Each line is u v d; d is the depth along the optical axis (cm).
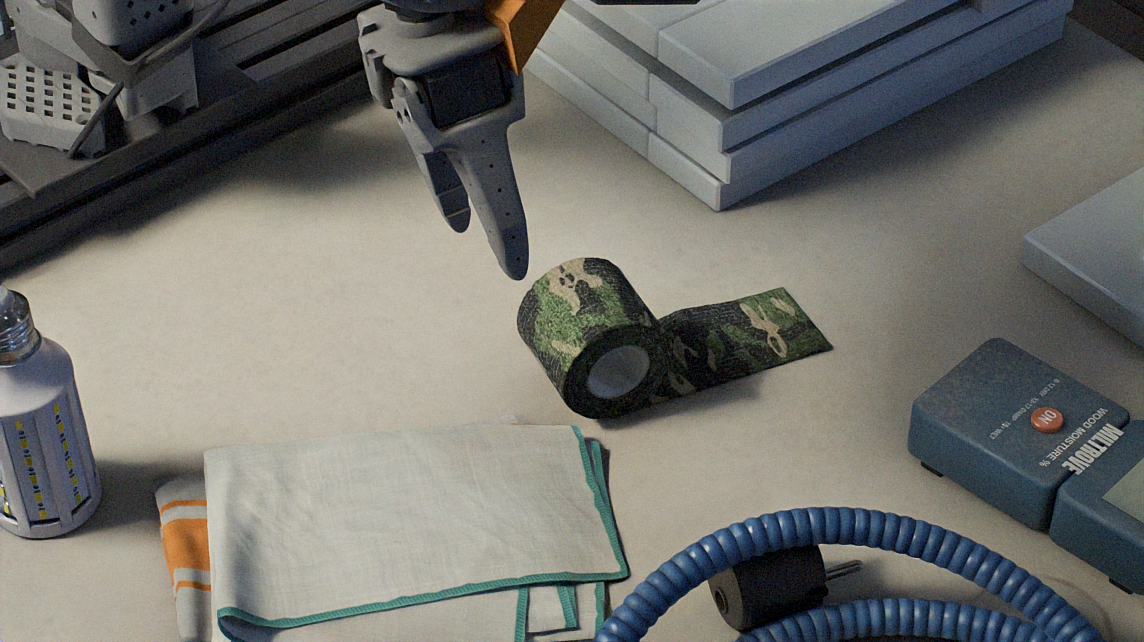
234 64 111.7
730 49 104.3
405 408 97.6
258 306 103.1
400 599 87.1
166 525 89.7
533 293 96.3
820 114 108.3
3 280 104.8
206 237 107.1
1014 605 84.1
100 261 105.8
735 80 102.5
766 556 85.3
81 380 99.2
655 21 106.3
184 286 104.3
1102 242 103.0
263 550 88.2
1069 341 100.4
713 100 105.7
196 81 109.3
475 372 99.3
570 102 115.4
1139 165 110.7
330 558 88.4
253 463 91.1
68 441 89.4
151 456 95.3
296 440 92.4
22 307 85.6
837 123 109.7
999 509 92.2
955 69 114.4
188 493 91.4
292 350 100.6
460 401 97.9
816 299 102.9
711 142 105.6
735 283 103.9
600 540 90.6
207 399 98.1
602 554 90.1
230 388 98.7
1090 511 87.5
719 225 107.3
